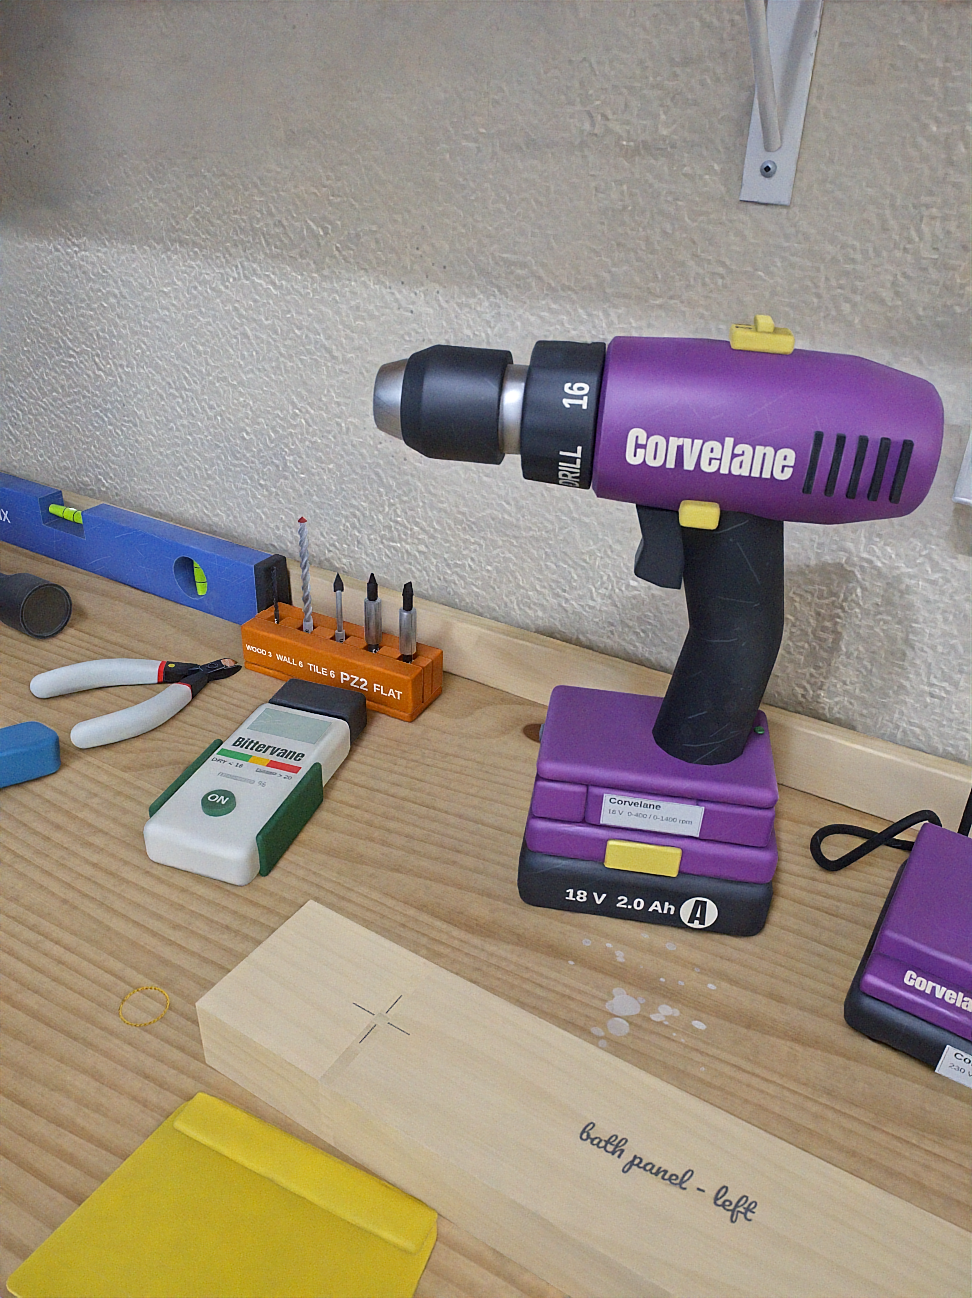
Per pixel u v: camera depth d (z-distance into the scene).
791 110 0.420
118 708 0.563
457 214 0.525
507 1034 0.338
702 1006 0.395
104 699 0.570
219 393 0.666
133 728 0.528
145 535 0.667
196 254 0.625
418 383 0.346
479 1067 0.326
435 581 0.642
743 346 0.331
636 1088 0.321
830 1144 0.342
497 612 0.627
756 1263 0.272
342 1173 0.320
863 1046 0.380
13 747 0.483
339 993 0.350
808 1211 0.286
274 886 0.443
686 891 0.416
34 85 0.632
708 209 0.460
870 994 0.369
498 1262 0.301
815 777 0.517
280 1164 0.321
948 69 0.389
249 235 0.598
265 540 0.705
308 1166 0.321
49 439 0.780
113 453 0.747
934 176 0.408
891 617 0.501
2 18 0.621
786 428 0.321
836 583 0.508
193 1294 0.285
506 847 0.475
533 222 0.506
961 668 0.494
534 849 0.421
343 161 0.544
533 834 0.417
